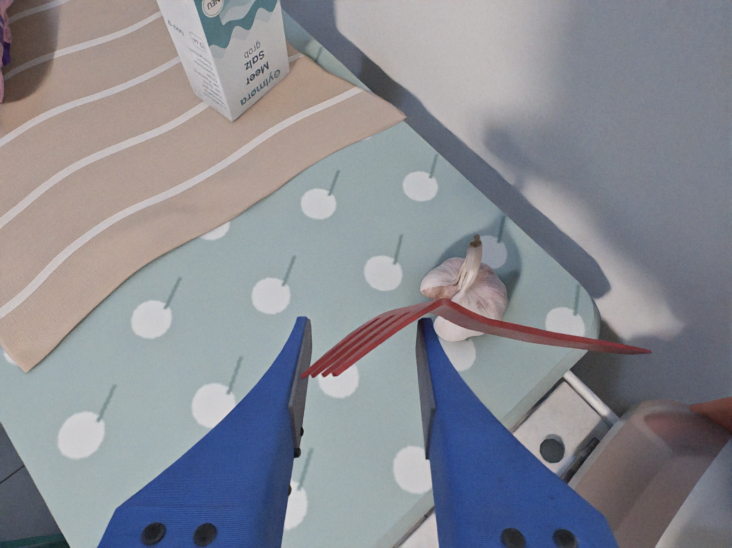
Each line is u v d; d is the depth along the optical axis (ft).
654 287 1.165
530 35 1.008
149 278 1.093
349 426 0.984
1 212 1.140
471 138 1.368
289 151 1.243
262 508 0.331
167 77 1.325
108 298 1.071
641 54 0.853
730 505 0.772
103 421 0.970
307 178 1.215
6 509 3.452
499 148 1.300
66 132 1.241
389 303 1.091
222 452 0.367
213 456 0.363
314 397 1.004
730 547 0.749
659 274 1.128
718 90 0.790
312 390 1.009
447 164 1.247
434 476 0.414
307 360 0.517
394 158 1.249
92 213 1.152
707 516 0.765
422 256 1.141
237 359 1.029
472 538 0.310
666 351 1.270
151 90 1.305
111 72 1.325
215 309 1.071
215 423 0.976
